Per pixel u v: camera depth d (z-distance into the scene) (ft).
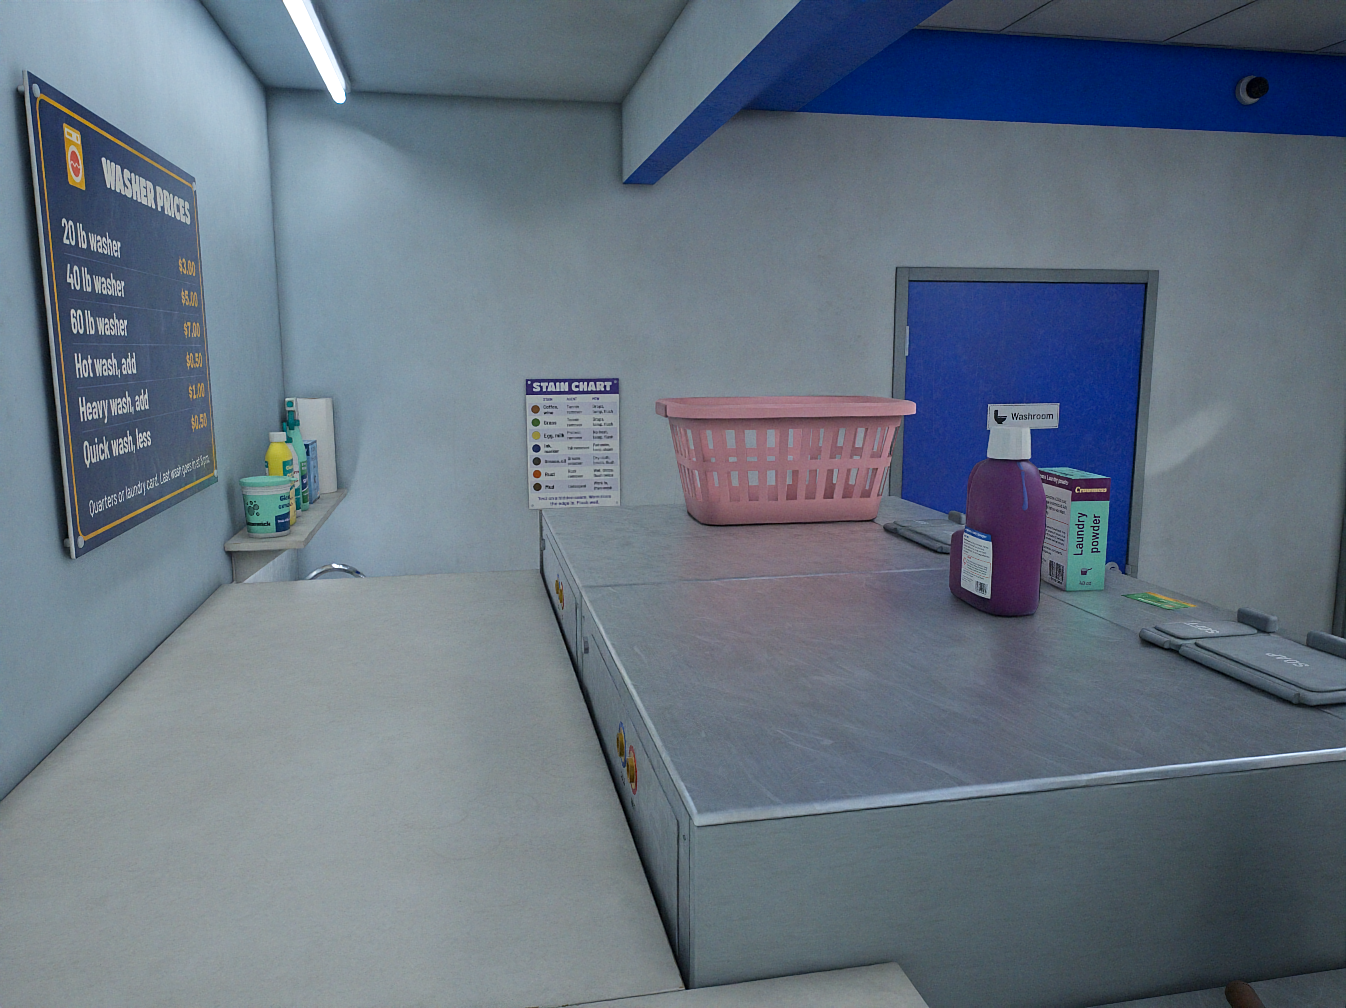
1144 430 11.898
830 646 3.959
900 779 2.739
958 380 11.341
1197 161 11.528
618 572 5.280
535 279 10.219
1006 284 11.281
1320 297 12.140
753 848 2.590
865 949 2.706
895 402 6.888
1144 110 11.297
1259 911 2.963
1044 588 4.894
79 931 2.857
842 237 10.809
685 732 3.080
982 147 10.975
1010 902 2.778
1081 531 4.792
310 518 8.267
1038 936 2.815
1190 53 11.305
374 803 3.654
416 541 10.381
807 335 10.898
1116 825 2.811
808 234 10.728
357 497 10.192
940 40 10.695
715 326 10.675
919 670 3.661
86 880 3.131
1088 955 2.860
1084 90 11.114
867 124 10.674
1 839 3.396
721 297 10.640
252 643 5.650
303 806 3.632
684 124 7.545
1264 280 11.947
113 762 4.027
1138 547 12.129
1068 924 2.829
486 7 7.248
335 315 9.881
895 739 3.018
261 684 4.957
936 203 10.966
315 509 8.730
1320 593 12.814
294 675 5.092
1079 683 3.513
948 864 2.718
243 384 8.046
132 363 5.172
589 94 9.744
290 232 9.681
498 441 10.395
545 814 3.562
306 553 10.175
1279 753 2.903
